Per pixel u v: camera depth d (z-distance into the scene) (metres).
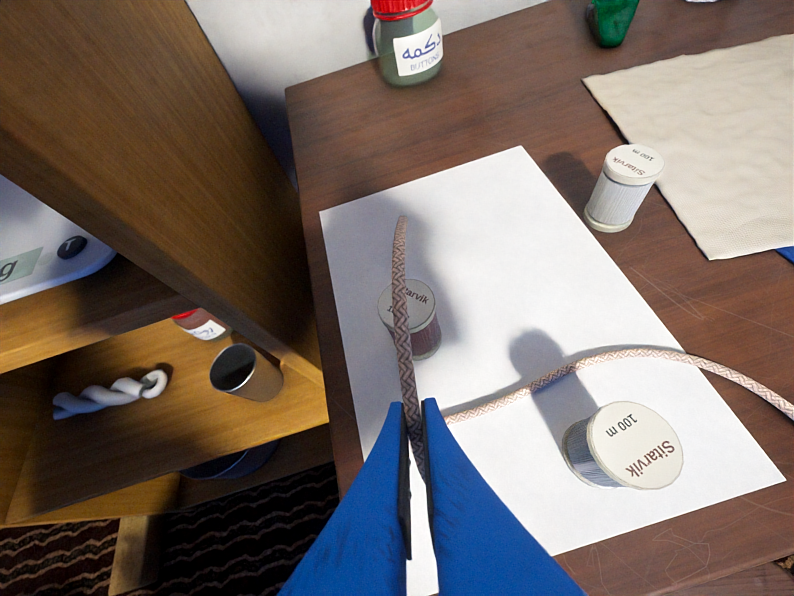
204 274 0.196
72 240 0.211
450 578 0.055
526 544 0.058
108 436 0.553
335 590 0.055
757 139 0.216
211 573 0.792
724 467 0.136
